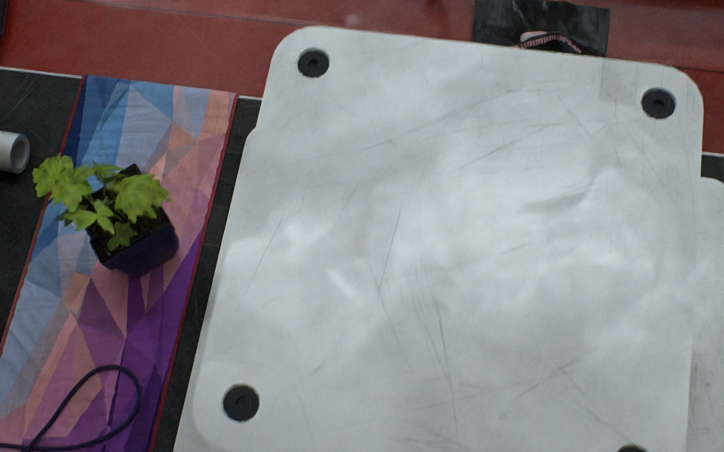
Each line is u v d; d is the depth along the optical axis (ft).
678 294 1.958
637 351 1.922
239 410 1.935
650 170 2.059
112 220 3.550
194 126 4.073
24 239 3.939
